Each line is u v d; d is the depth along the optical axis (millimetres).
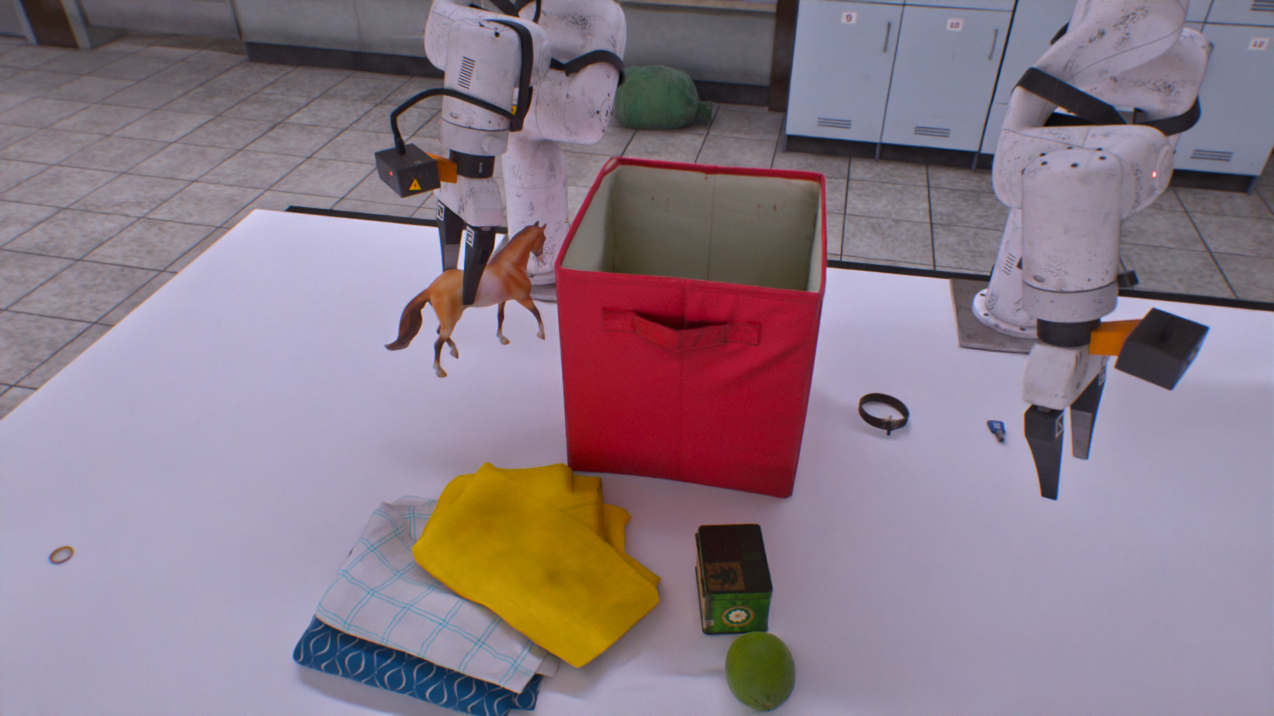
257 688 820
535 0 1223
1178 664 851
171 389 1172
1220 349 1267
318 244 1487
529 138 1262
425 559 874
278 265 1430
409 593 855
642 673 836
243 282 1388
